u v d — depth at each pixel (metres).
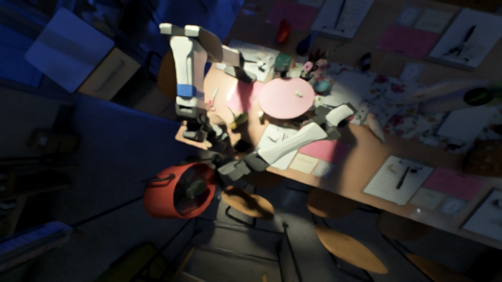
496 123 0.489
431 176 0.526
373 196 0.555
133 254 1.441
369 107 0.534
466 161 0.504
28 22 1.092
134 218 1.594
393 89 0.520
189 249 1.537
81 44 0.539
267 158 0.283
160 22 1.384
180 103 0.284
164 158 1.491
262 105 0.517
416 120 0.518
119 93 0.833
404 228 0.819
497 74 0.479
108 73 0.599
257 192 1.393
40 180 1.533
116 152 1.558
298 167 0.583
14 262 0.615
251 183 0.925
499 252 1.162
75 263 1.752
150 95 0.838
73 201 1.683
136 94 0.820
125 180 1.571
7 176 1.221
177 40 0.221
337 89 0.538
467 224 0.519
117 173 1.577
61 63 0.557
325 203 0.864
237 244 1.462
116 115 1.523
